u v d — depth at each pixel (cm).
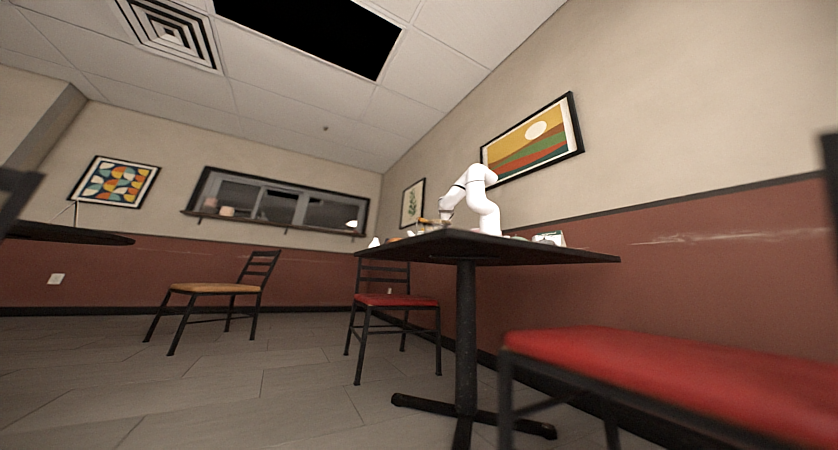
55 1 160.0
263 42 181.1
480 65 190.9
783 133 66.3
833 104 60.8
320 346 155.7
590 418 85.7
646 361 34.5
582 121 118.0
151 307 231.0
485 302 144.0
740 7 79.5
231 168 296.8
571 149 118.2
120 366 109.4
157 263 241.9
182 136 282.5
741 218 69.1
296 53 188.8
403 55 185.9
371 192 378.1
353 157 348.7
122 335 157.8
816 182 60.3
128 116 264.5
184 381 98.1
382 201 368.5
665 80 92.6
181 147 279.0
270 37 175.8
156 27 172.1
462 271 95.8
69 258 216.2
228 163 296.8
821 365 37.2
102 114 254.8
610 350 39.3
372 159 351.7
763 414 24.0
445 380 112.2
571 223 110.8
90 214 230.0
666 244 81.4
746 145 71.5
